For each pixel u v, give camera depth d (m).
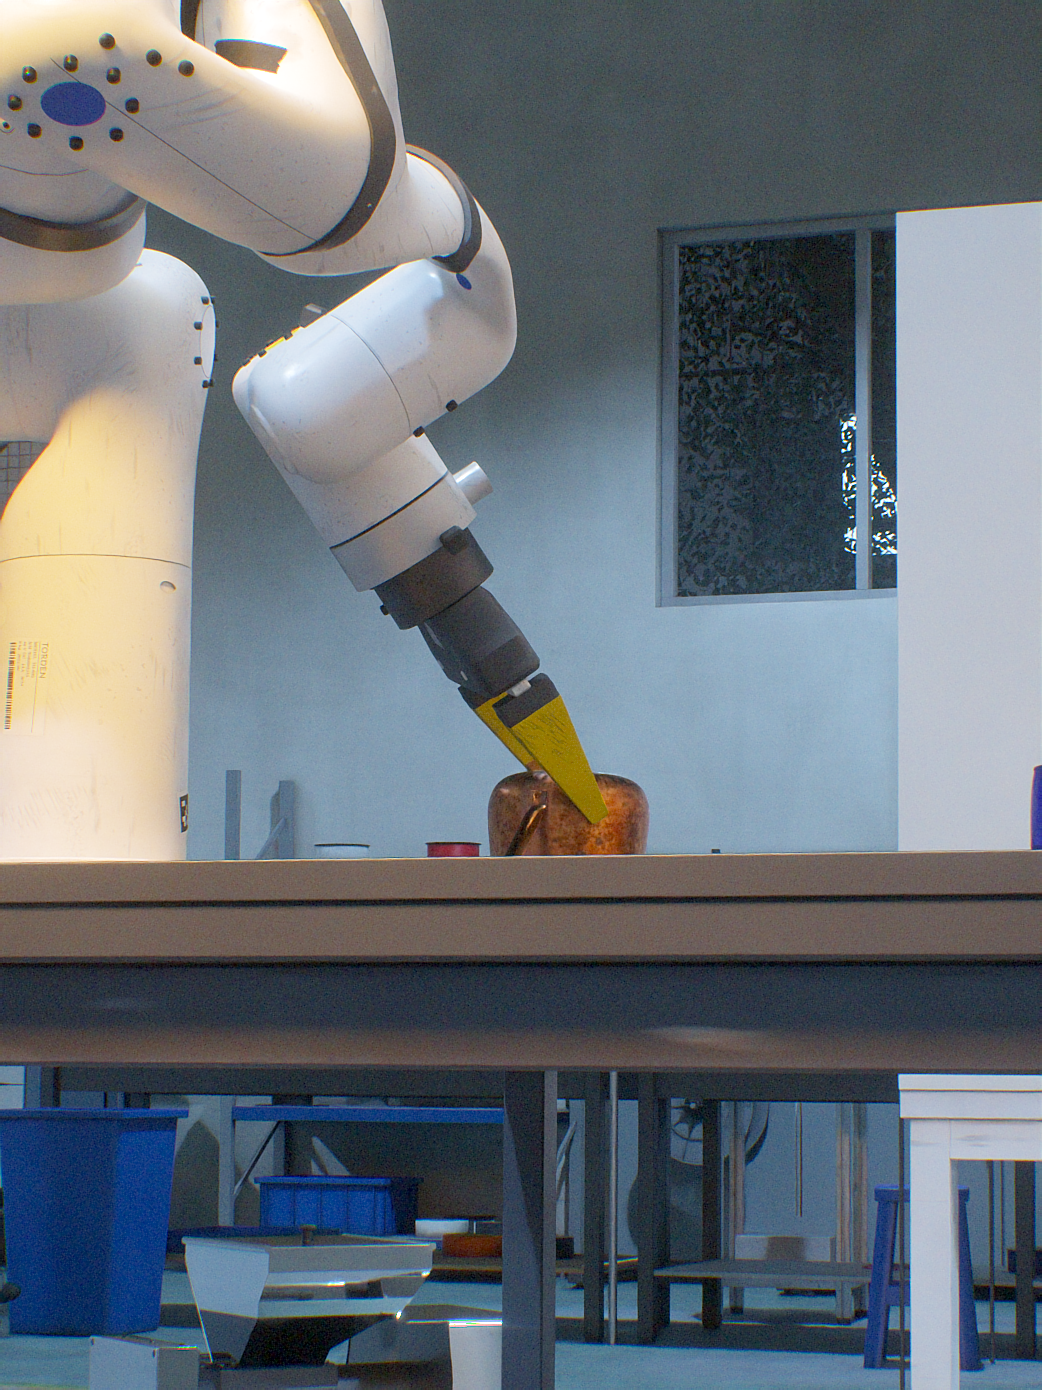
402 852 12.647
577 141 12.695
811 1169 11.387
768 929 0.937
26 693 1.634
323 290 12.993
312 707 12.833
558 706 1.772
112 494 1.638
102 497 1.636
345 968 0.988
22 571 1.643
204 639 13.017
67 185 1.533
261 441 1.720
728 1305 10.899
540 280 12.690
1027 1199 9.045
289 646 12.891
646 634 12.405
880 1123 11.322
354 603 12.817
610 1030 0.959
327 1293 3.916
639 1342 9.375
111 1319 9.433
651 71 12.622
